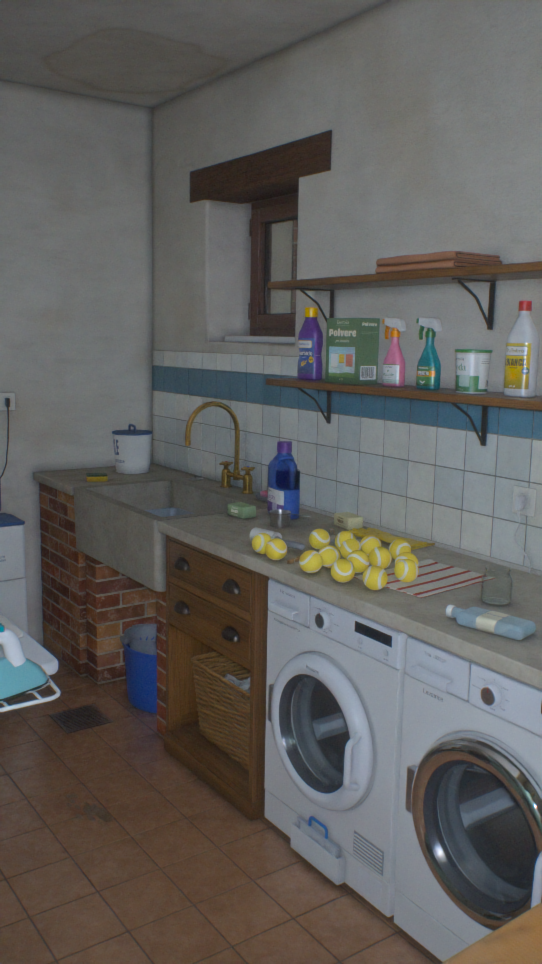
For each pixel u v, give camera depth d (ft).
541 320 8.194
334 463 10.918
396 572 7.842
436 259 8.272
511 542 8.679
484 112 8.559
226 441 13.016
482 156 8.622
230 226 13.273
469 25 8.629
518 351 7.819
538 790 6.102
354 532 9.788
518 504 8.438
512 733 6.335
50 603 13.981
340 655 7.952
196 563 9.861
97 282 14.063
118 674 13.019
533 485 8.401
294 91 11.027
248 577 8.970
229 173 12.378
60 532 13.345
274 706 8.653
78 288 13.895
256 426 12.314
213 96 12.601
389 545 9.350
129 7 9.835
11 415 13.569
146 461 13.988
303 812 8.645
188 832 9.054
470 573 8.233
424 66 9.166
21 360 13.534
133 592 12.963
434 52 9.036
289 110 11.142
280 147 11.331
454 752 6.622
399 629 6.969
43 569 14.115
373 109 9.858
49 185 13.390
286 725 8.637
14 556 12.399
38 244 13.424
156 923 7.639
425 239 9.348
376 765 7.689
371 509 10.401
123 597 12.878
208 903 7.923
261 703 9.141
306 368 10.449
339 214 10.489
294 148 11.086
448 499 9.345
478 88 8.597
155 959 7.196
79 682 12.914
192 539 9.692
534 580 8.075
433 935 7.217
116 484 12.869
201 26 10.391
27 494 13.903
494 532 8.851
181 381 14.017
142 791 9.854
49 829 9.073
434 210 9.208
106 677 12.909
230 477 12.820
